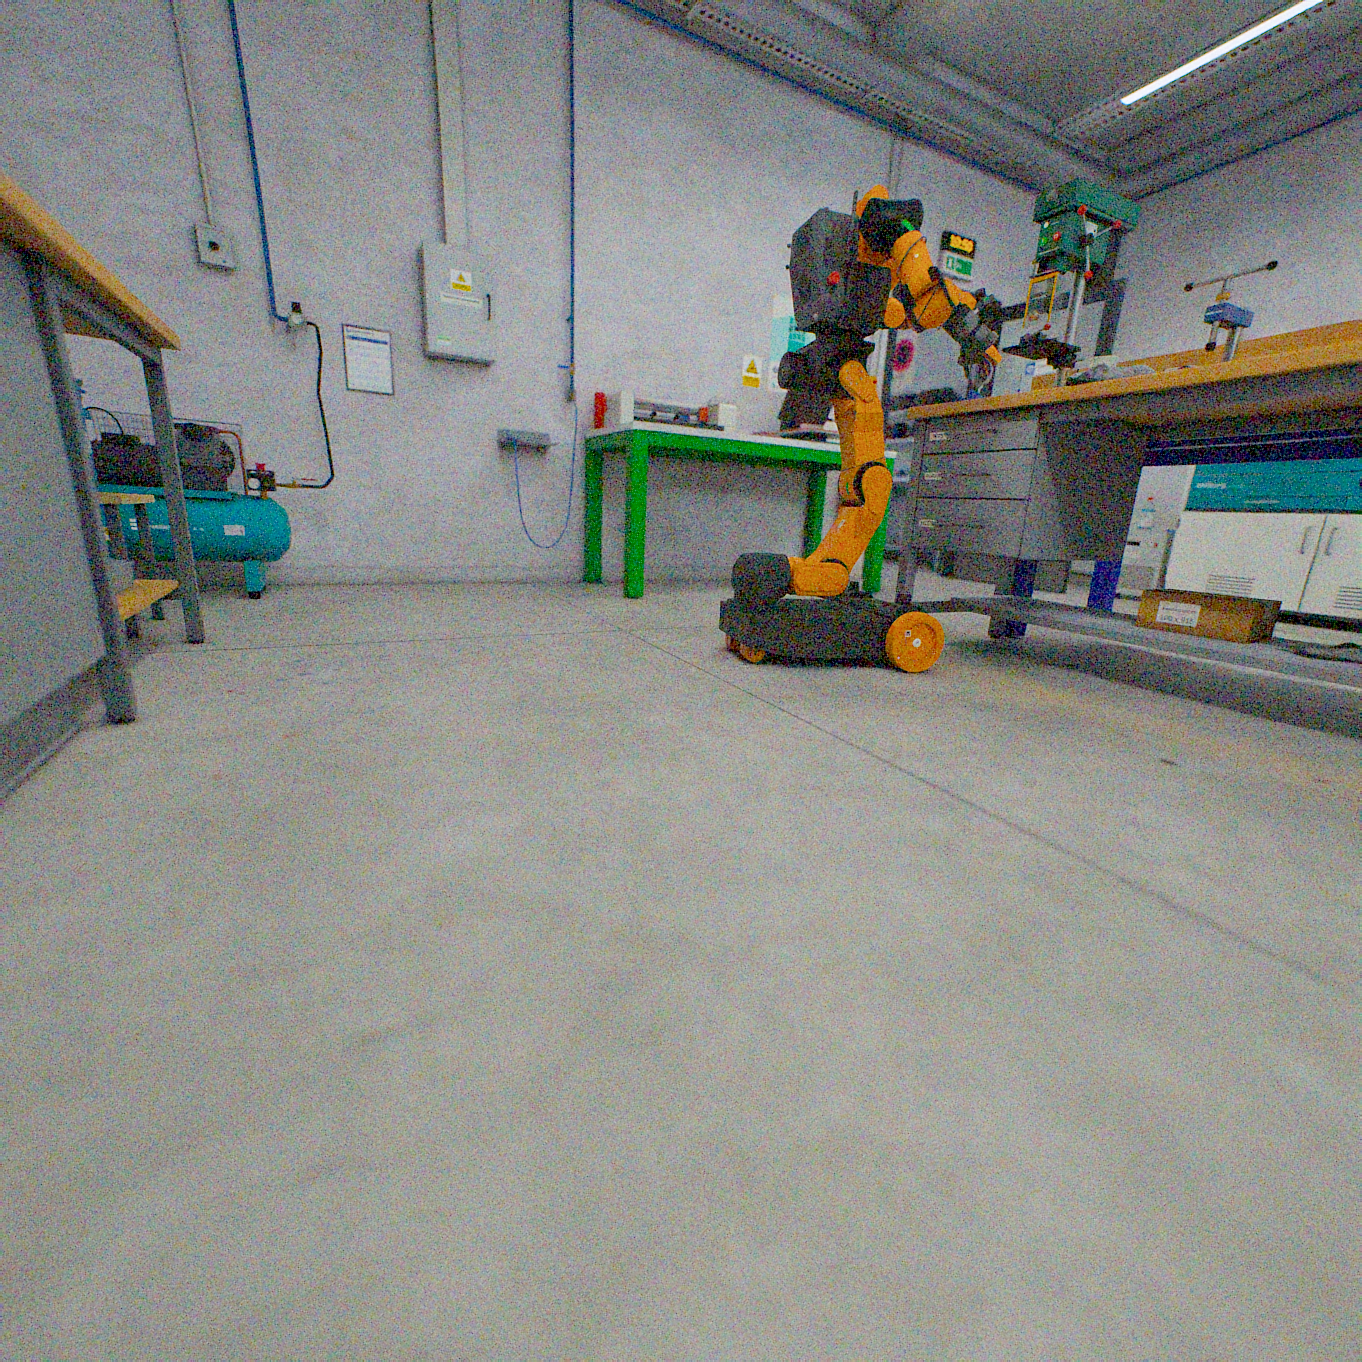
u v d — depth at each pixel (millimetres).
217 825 973
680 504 4297
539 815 1059
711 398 4220
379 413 3358
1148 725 1724
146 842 920
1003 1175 516
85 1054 586
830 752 1408
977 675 2181
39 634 1040
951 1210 488
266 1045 598
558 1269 438
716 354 4163
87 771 1131
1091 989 727
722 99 3804
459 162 3218
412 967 704
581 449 3900
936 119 4328
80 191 2702
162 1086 557
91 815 987
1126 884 945
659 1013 659
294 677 1742
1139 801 1237
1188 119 4886
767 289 4223
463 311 3311
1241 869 1008
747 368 4286
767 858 966
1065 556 2224
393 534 3525
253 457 3153
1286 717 1873
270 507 2874
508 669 1940
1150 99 4210
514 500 3786
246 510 2817
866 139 4304
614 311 3797
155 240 2828
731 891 878
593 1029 634
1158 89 4120
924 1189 502
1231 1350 425
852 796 1194
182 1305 417
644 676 1944
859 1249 459
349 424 3307
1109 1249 472
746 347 4251
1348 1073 642
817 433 4025
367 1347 398
